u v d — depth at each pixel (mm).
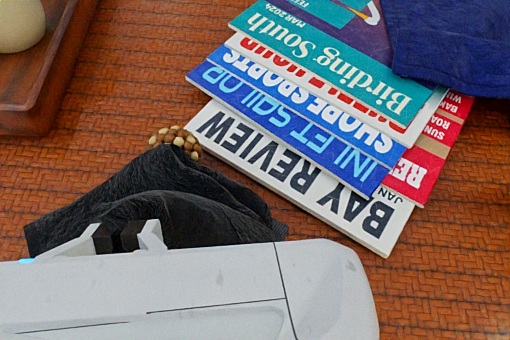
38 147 369
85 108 394
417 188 338
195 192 294
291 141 352
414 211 350
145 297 125
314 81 382
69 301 126
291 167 349
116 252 192
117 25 458
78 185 350
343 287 115
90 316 118
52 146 370
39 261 150
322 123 360
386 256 313
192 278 132
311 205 330
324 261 135
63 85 385
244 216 267
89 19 437
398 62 378
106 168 360
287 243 150
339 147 351
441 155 357
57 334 116
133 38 448
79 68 422
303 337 100
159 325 116
